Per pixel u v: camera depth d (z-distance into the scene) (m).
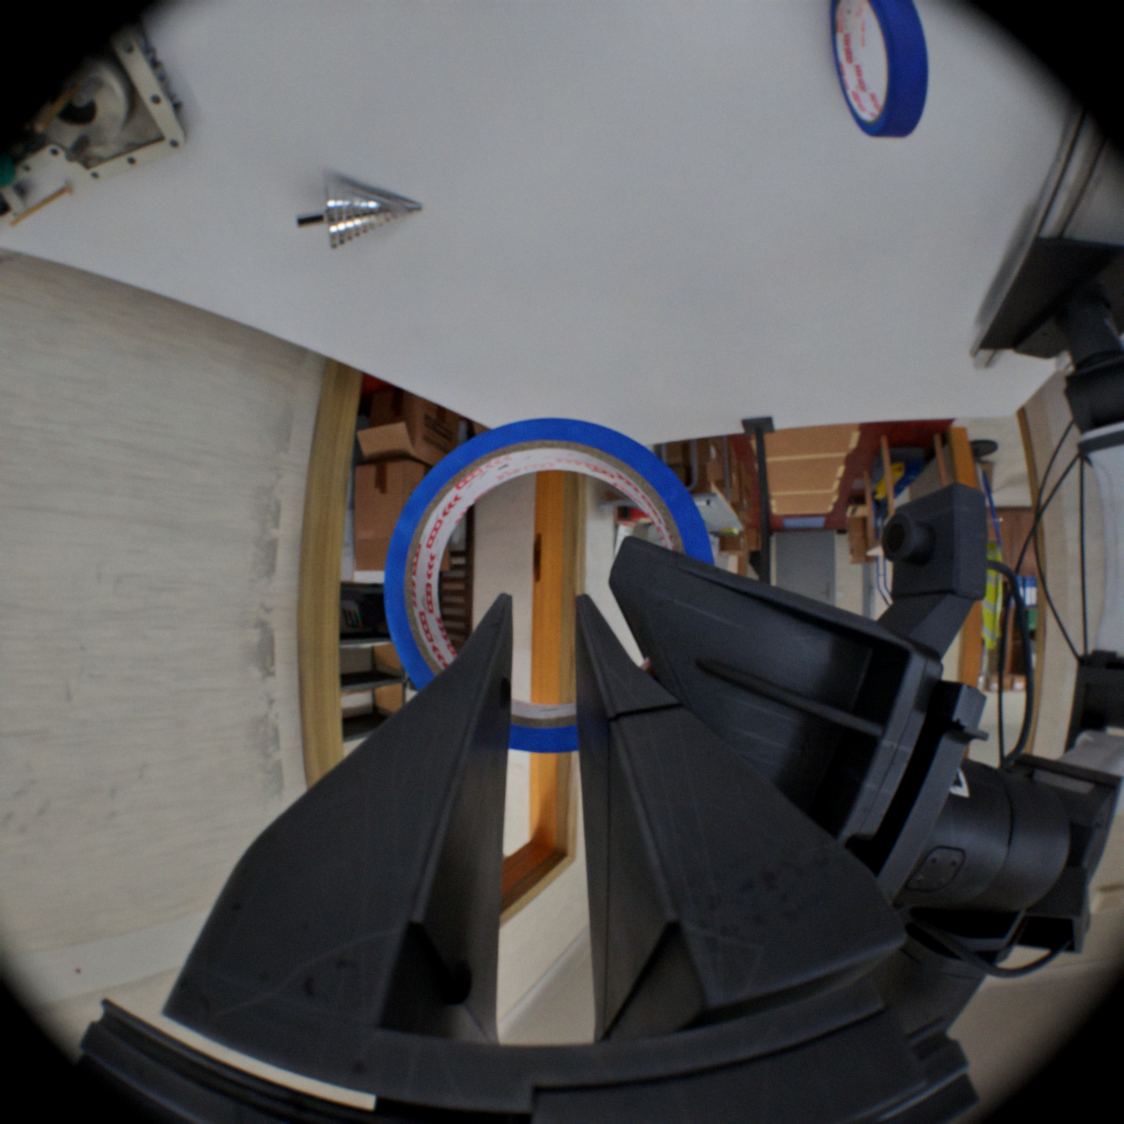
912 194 0.192
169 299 0.421
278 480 0.638
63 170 0.099
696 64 0.142
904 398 0.531
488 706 0.060
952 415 0.543
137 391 0.408
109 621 0.390
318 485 0.661
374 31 0.112
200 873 0.440
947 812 0.077
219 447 0.539
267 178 0.206
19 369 0.241
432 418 2.104
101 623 0.379
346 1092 0.489
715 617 0.101
